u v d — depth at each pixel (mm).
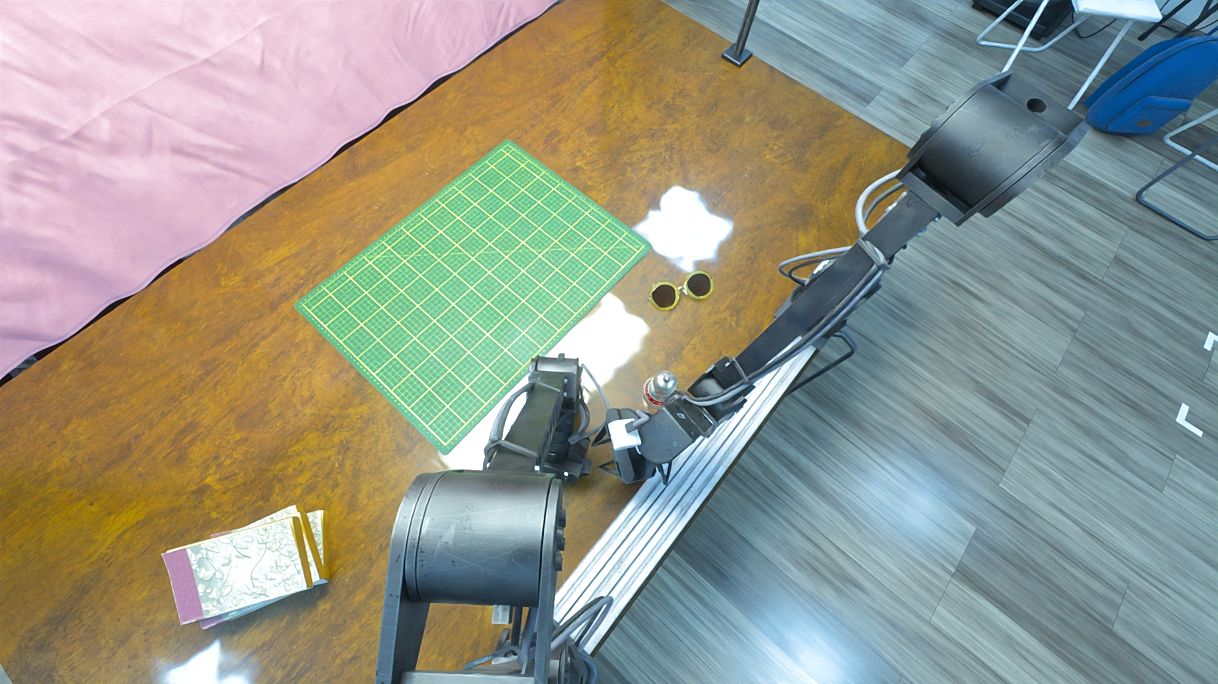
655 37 1221
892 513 1492
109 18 648
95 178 740
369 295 908
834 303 476
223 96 805
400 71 1034
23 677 666
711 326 914
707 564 1415
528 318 903
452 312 902
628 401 851
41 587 708
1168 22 2487
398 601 225
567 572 743
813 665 1328
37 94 636
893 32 2371
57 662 674
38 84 632
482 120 1091
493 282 929
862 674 1324
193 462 783
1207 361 1738
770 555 1431
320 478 782
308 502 767
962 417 1620
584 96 1132
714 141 1094
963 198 371
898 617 1381
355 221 974
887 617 1380
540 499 244
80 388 822
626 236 982
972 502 1514
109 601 704
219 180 892
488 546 229
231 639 692
